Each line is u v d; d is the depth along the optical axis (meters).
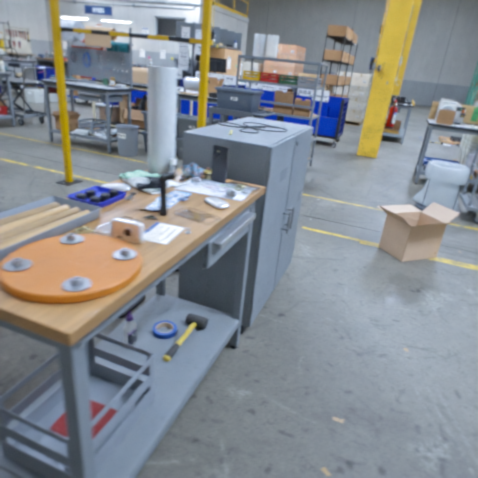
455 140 10.494
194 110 8.900
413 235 3.239
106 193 1.398
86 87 5.512
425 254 3.395
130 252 1.016
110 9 13.652
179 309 2.043
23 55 14.163
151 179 1.577
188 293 2.258
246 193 1.655
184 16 12.815
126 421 1.321
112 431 1.345
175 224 1.279
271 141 1.901
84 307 0.823
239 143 1.830
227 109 4.955
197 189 1.645
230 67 10.243
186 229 1.250
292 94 5.547
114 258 0.985
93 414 1.383
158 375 1.607
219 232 1.458
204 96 3.459
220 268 2.116
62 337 0.754
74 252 0.993
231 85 8.443
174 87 1.665
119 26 13.751
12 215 1.139
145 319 1.938
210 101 5.879
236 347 2.105
